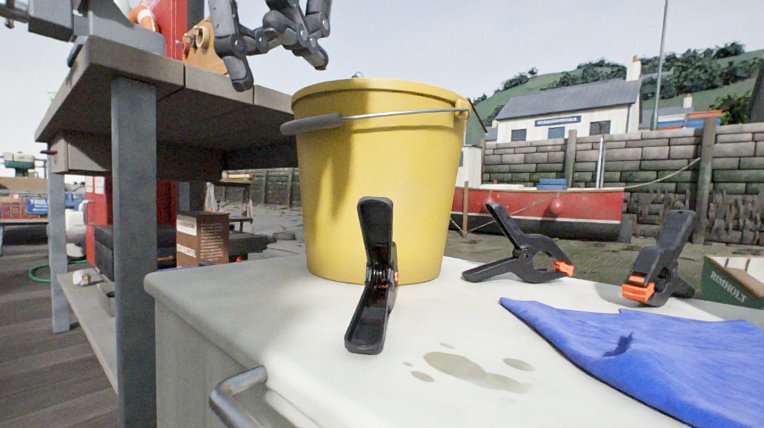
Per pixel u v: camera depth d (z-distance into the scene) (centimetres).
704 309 38.6
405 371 21.9
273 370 22.5
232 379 21.4
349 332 24.5
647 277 36.0
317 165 42.4
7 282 206.4
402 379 20.9
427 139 40.5
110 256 118.5
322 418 19.0
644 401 19.0
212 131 92.7
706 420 16.6
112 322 91.8
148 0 200.5
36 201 252.4
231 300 34.4
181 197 172.7
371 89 37.9
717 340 28.4
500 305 36.8
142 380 54.2
